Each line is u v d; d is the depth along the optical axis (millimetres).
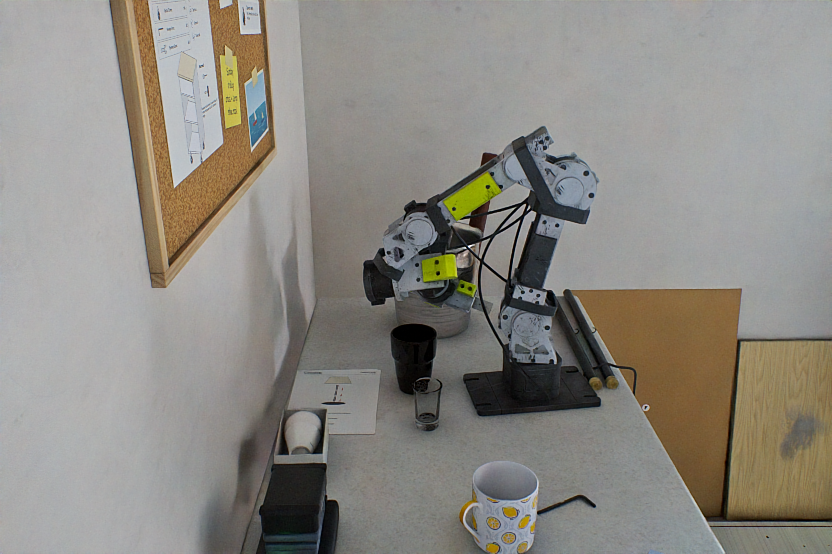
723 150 1766
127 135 636
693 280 1883
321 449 1106
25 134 469
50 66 502
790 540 1930
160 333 715
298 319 1597
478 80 1702
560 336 1471
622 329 1913
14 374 453
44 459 490
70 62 532
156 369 703
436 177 1782
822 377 1945
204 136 842
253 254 1142
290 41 1525
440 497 1001
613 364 1325
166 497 730
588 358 1382
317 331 1500
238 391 1036
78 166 542
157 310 707
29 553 471
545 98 1718
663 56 1688
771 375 1943
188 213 782
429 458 1085
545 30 1665
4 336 443
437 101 1718
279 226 1373
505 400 1219
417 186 1789
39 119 487
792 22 1666
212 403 900
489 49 1678
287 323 1453
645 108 1729
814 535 1949
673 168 1780
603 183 1791
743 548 1902
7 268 446
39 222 485
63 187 518
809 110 1735
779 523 1991
